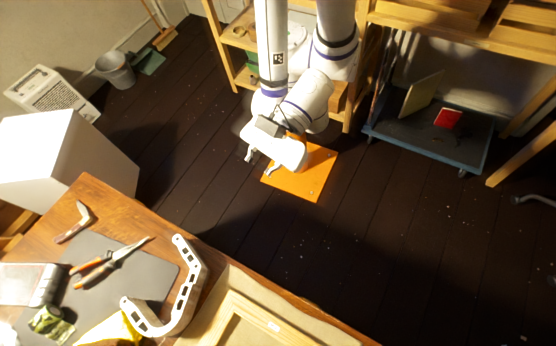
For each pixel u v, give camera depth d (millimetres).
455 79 1807
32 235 928
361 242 1678
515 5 999
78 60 2319
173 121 2265
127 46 2619
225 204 1880
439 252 1608
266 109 913
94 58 2422
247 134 802
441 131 1805
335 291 1567
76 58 2300
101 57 2387
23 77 1968
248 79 2205
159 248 865
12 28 1896
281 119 776
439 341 1411
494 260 1560
